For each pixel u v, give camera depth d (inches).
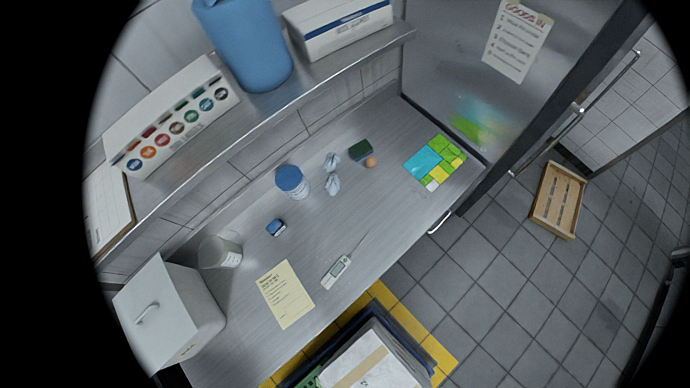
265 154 33.24
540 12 18.76
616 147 62.13
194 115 15.19
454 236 68.74
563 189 75.00
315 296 31.70
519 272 64.38
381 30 21.41
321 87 18.69
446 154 41.22
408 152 41.31
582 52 18.28
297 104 18.10
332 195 37.58
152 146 13.84
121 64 13.31
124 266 24.35
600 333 56.18
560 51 19.85
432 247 67.40
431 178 39.31
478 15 23.85
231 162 29.32
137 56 13.94
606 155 66.50
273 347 28.63
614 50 16.08
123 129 12.66
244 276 32.40
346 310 60.19
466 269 64.89
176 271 26.94
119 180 14.45
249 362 27.56
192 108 14.74
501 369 53.86
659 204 73.13
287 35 21.24
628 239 67.77
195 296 26.97
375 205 37.34
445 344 56.88
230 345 28.30
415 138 42.52
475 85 31.35
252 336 29.04
